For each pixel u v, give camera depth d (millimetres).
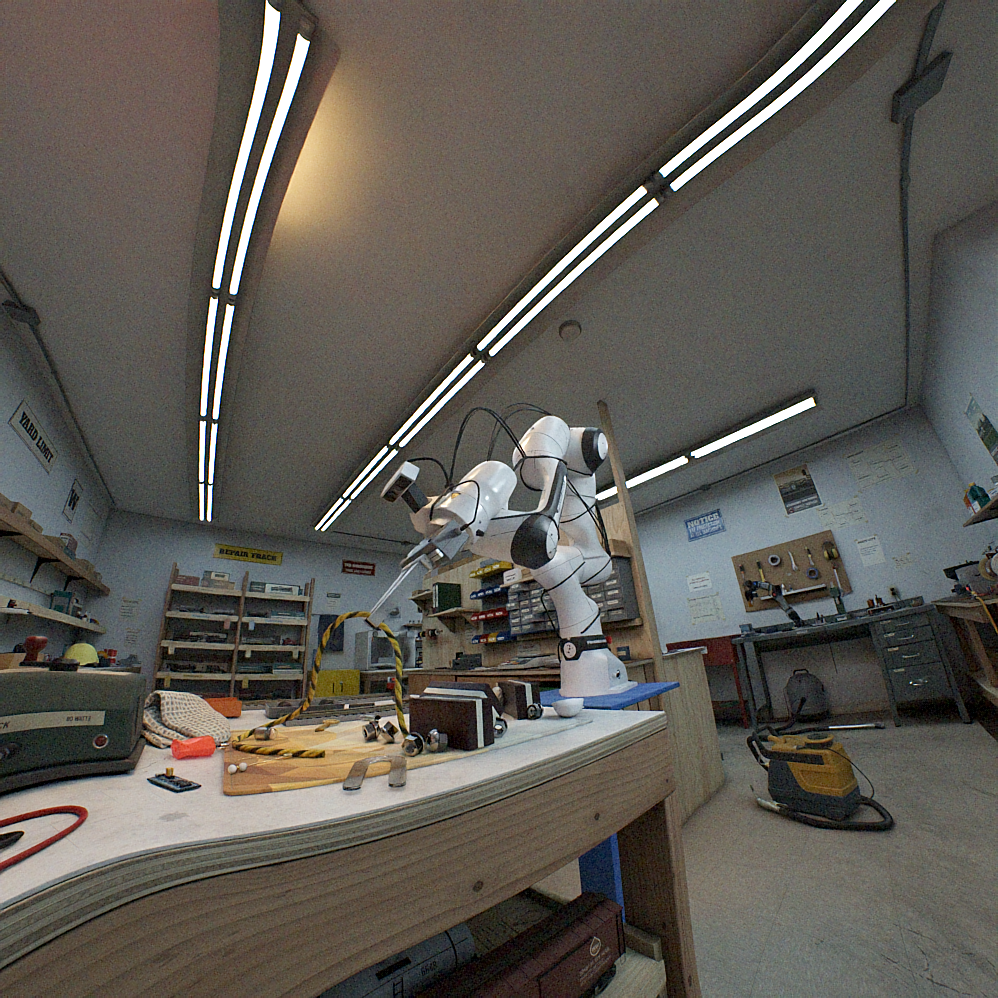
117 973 124
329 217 1363
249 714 648
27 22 740
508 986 264
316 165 1160
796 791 1510
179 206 1162
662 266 1709
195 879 149
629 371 2441
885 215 1340
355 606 5334
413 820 241
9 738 200
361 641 4916
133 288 1431
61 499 2361
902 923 786
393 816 233
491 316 1859
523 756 351
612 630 2227
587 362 2341
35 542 1732
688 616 4371
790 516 3712
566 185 1340
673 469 3742
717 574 4212
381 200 1333
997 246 1223
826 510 3440
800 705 2889
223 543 4431
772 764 1662
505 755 359
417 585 6149
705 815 1693
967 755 1524
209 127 945
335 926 179
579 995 292
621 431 3145
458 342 2109
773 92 941
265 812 209
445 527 498
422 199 1352
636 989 313
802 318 2008
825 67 846
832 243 1521
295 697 4351
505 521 634
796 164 1194
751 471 4114
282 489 3640
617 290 1840
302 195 1256
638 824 445
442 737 379
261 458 3056
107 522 3559
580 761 363
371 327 1942
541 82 986
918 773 1484
